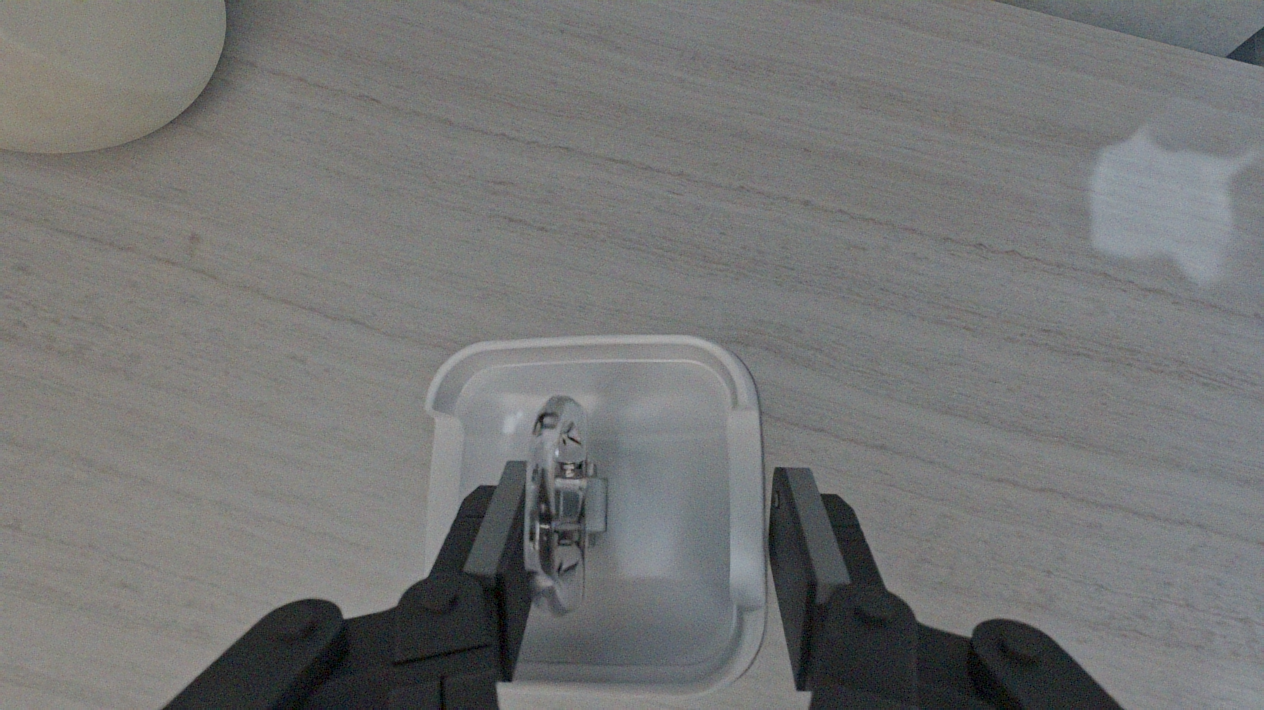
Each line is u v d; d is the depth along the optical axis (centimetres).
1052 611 45.4
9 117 39.6
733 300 49.8
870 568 12.3
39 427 43.5
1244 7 84.8
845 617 10.5
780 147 53.8
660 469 16.2
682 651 14.8
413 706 8.4
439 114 52.2
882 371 49.2
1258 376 51.5
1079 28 59.7
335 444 44.6
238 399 44.9
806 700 42.6
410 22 54.3
